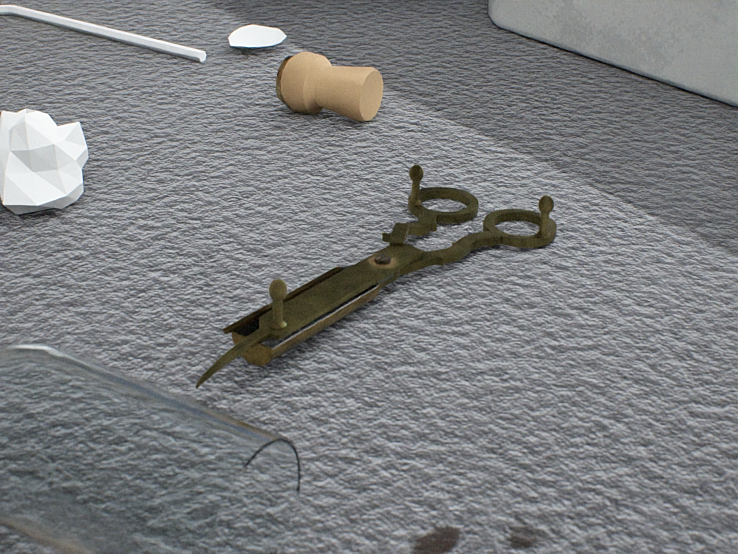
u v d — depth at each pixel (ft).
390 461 1.200
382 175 1.757
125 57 2.178
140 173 1.766
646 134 1.877
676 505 1.142
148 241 1.590
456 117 1.938
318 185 1.730
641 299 1.460
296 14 2.380
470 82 2.067
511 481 1.173
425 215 1.607
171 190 1.718
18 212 1.648
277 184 1.733
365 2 2.442
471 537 1.106
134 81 2.078
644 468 1.189
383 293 1.475
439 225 1.624
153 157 1.813
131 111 1.965
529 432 1.239
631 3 2.029
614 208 1.664
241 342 1.280
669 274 1.511
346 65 2.139
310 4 2.433
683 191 1.708
